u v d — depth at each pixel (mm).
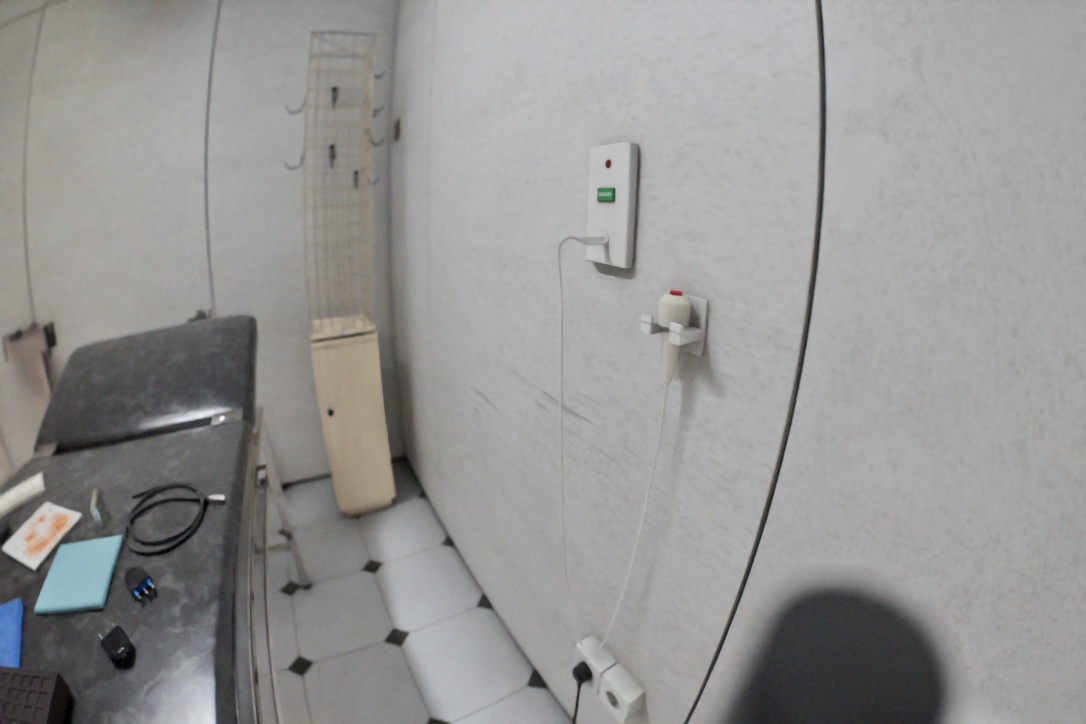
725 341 435
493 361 948
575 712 713
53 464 430
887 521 287
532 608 967
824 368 339
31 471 376
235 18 1067
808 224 334
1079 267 125
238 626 360
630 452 591
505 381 908
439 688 943
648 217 506
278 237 1458
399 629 1114
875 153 264
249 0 1073
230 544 454
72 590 236
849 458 322
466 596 1279
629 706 597
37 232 713
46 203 720
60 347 883
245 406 832
